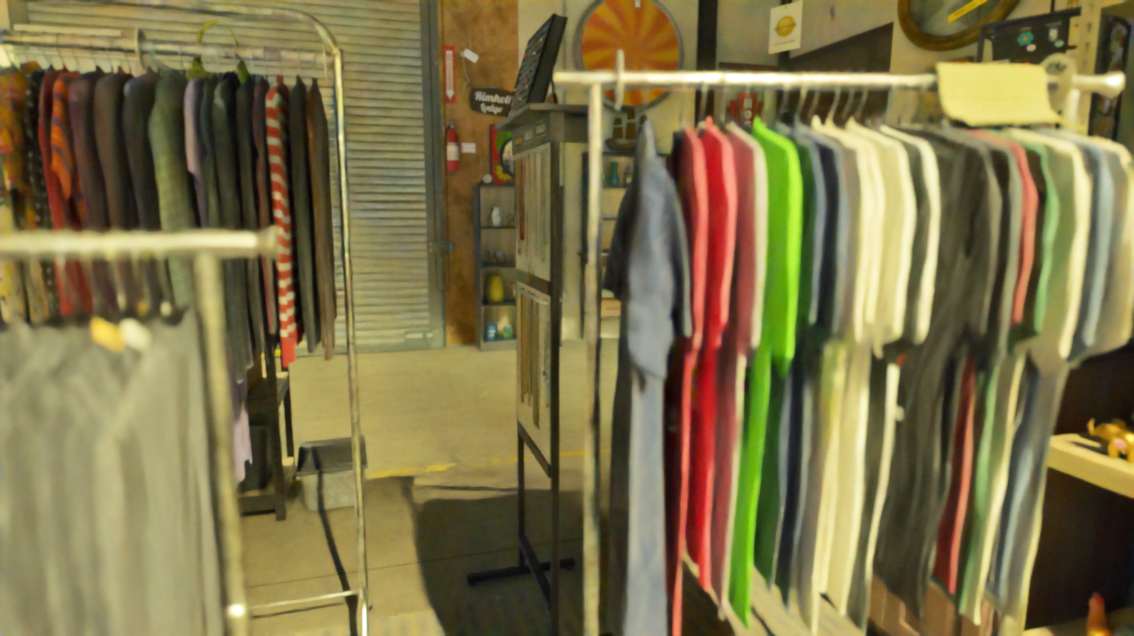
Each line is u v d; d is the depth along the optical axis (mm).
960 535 979
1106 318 835
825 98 6288
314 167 1488
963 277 859
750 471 956
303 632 2049
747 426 975
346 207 1730
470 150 6130
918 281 806
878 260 816
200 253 653
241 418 1810
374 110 5783
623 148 6397
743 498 995
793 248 798
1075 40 1564
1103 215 813
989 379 919
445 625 2086
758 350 925
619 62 981
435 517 2821
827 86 1006
